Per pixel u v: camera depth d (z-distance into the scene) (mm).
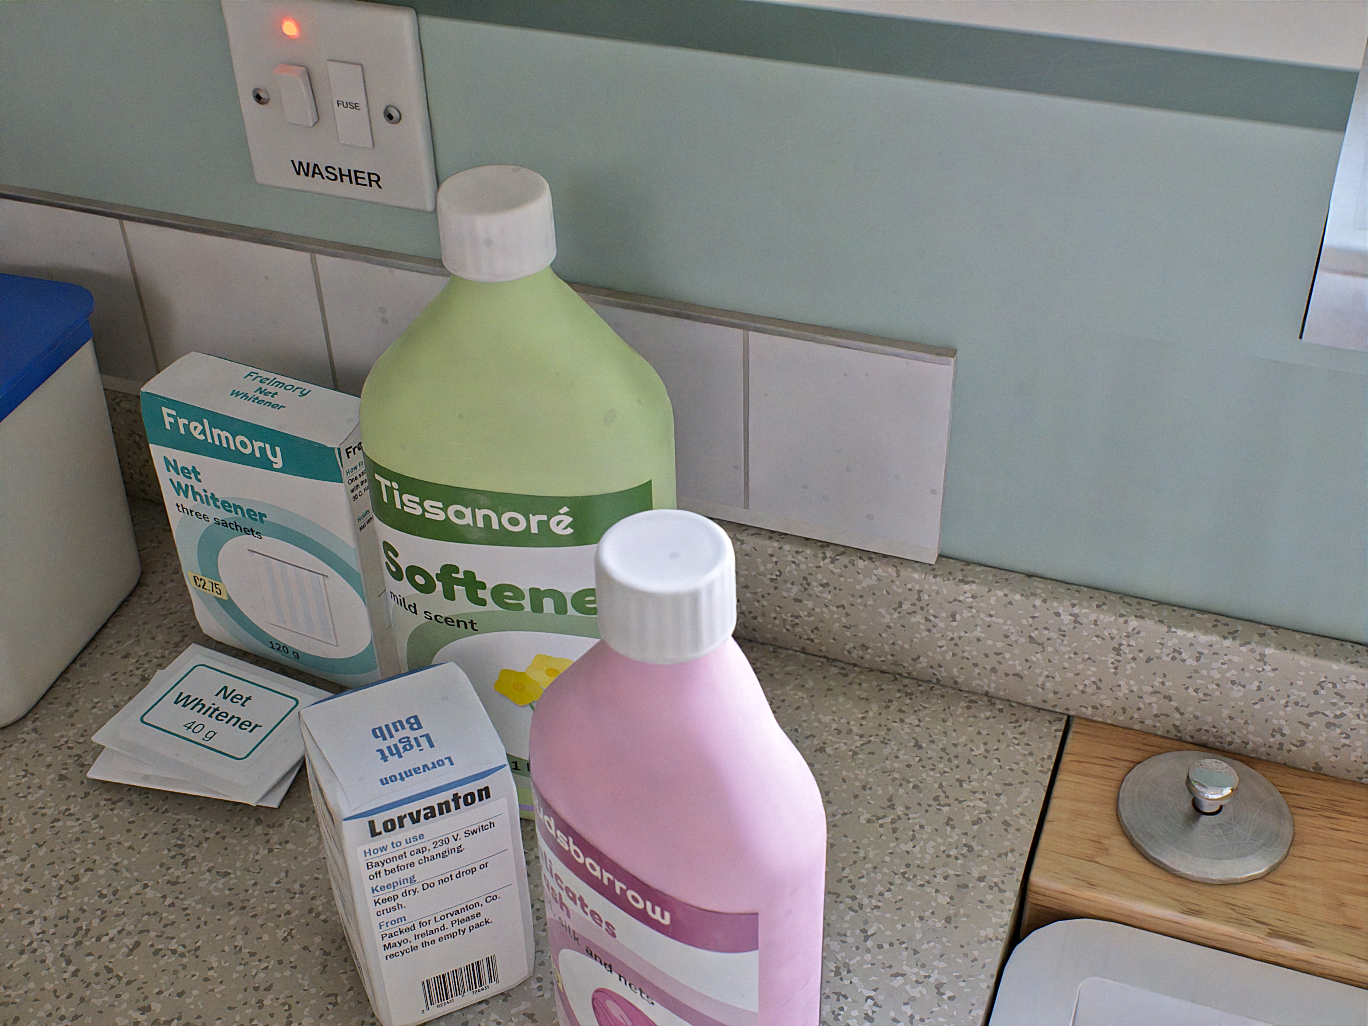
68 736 730
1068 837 673
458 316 559
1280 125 566
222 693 717
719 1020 498
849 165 632
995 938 635
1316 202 577
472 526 592
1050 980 631
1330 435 626
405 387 576
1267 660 672
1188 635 679
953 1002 613
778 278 672
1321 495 642
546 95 661
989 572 711
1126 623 687
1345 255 581
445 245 549
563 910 528
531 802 674
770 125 634
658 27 627
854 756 711
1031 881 658
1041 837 674
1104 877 657
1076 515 687
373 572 707
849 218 645
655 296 698
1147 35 565
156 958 635
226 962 633
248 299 772
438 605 622
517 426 567
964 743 715
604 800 476
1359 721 674
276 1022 612
